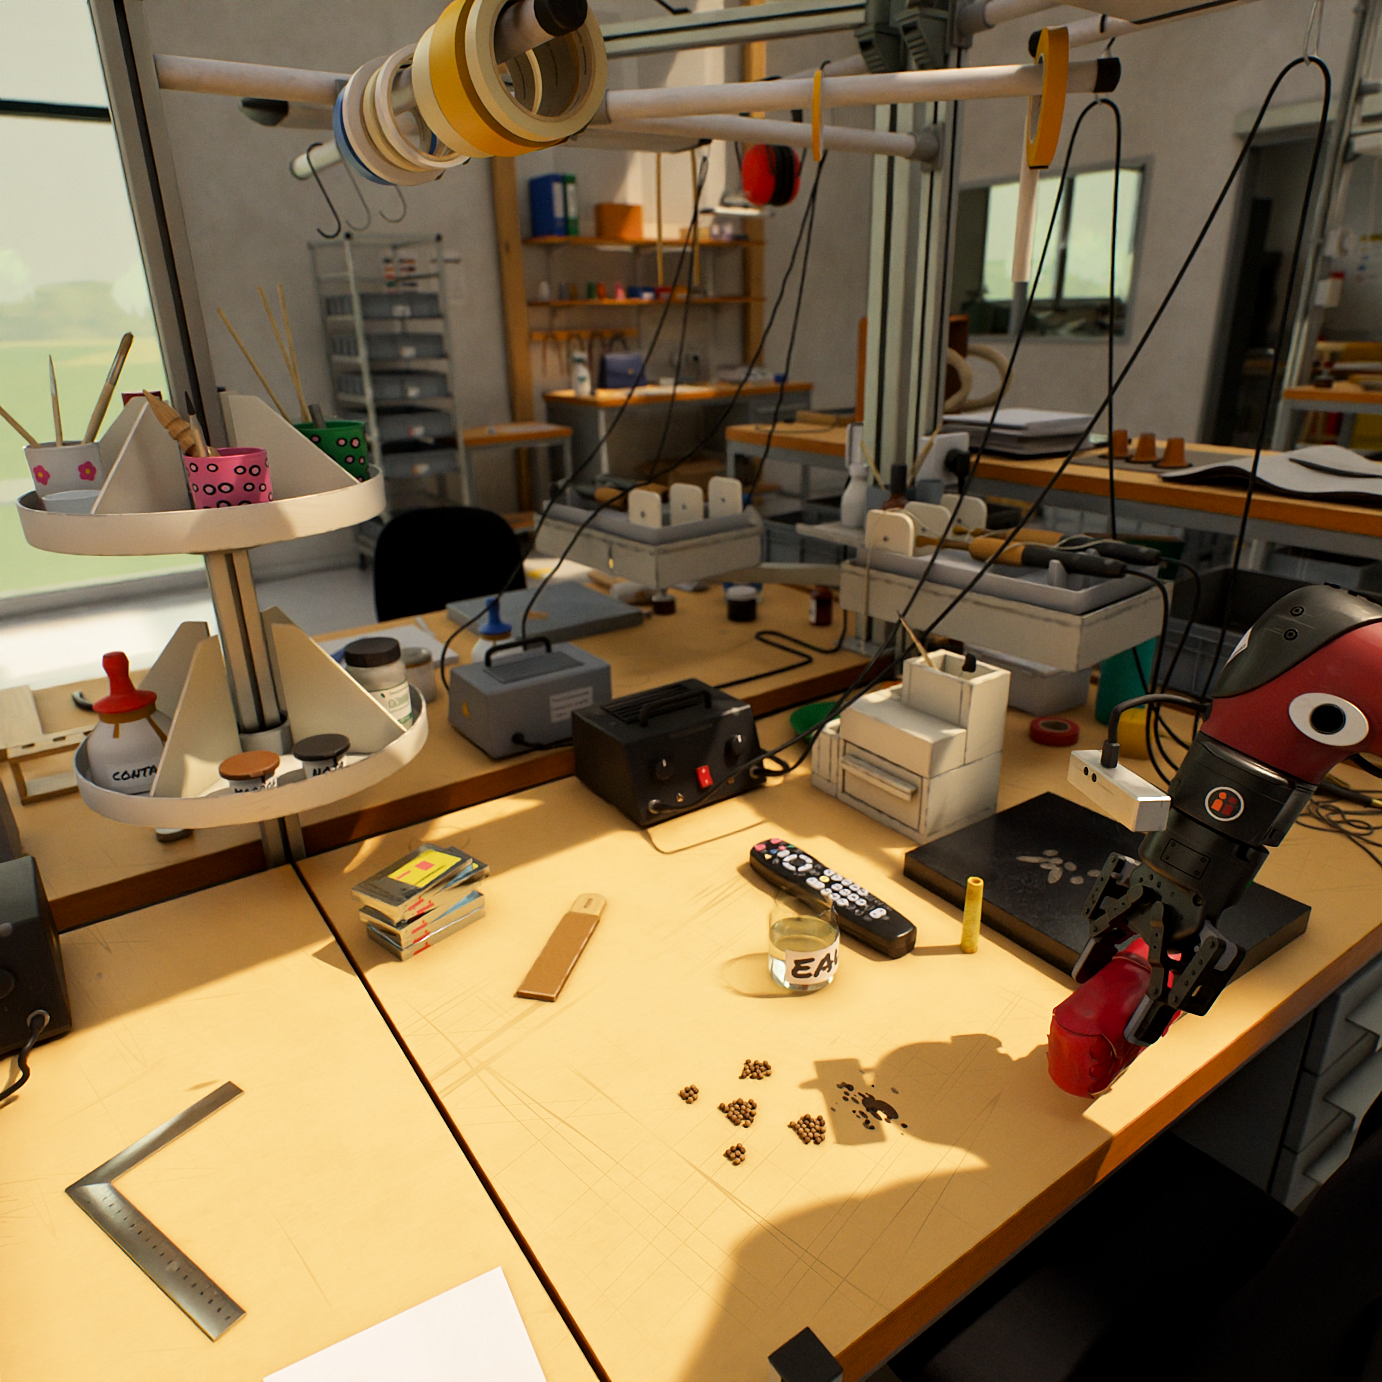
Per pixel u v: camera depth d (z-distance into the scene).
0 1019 0.838
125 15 0.859
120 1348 0.604
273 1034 0.866
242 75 0.916
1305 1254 0.606
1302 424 9.161
